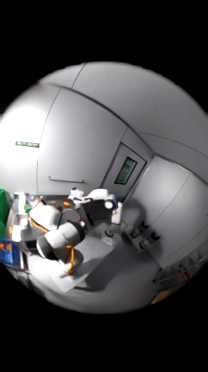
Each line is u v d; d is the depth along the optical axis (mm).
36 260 710
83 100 527
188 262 609
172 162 1387
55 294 364
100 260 707
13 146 429
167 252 1229
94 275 919
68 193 1163
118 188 1816
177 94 121
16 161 528
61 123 595
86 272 536
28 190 779
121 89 313
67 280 393
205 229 669
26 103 252
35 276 466
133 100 398
